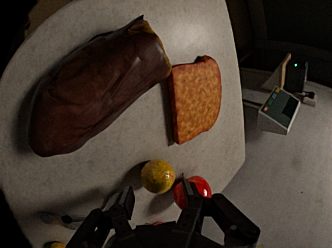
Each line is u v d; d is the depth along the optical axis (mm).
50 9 324
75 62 70
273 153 593
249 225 77
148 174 169
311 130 583
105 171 156
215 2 169
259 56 2092
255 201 484
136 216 225
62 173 116
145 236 76
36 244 64
